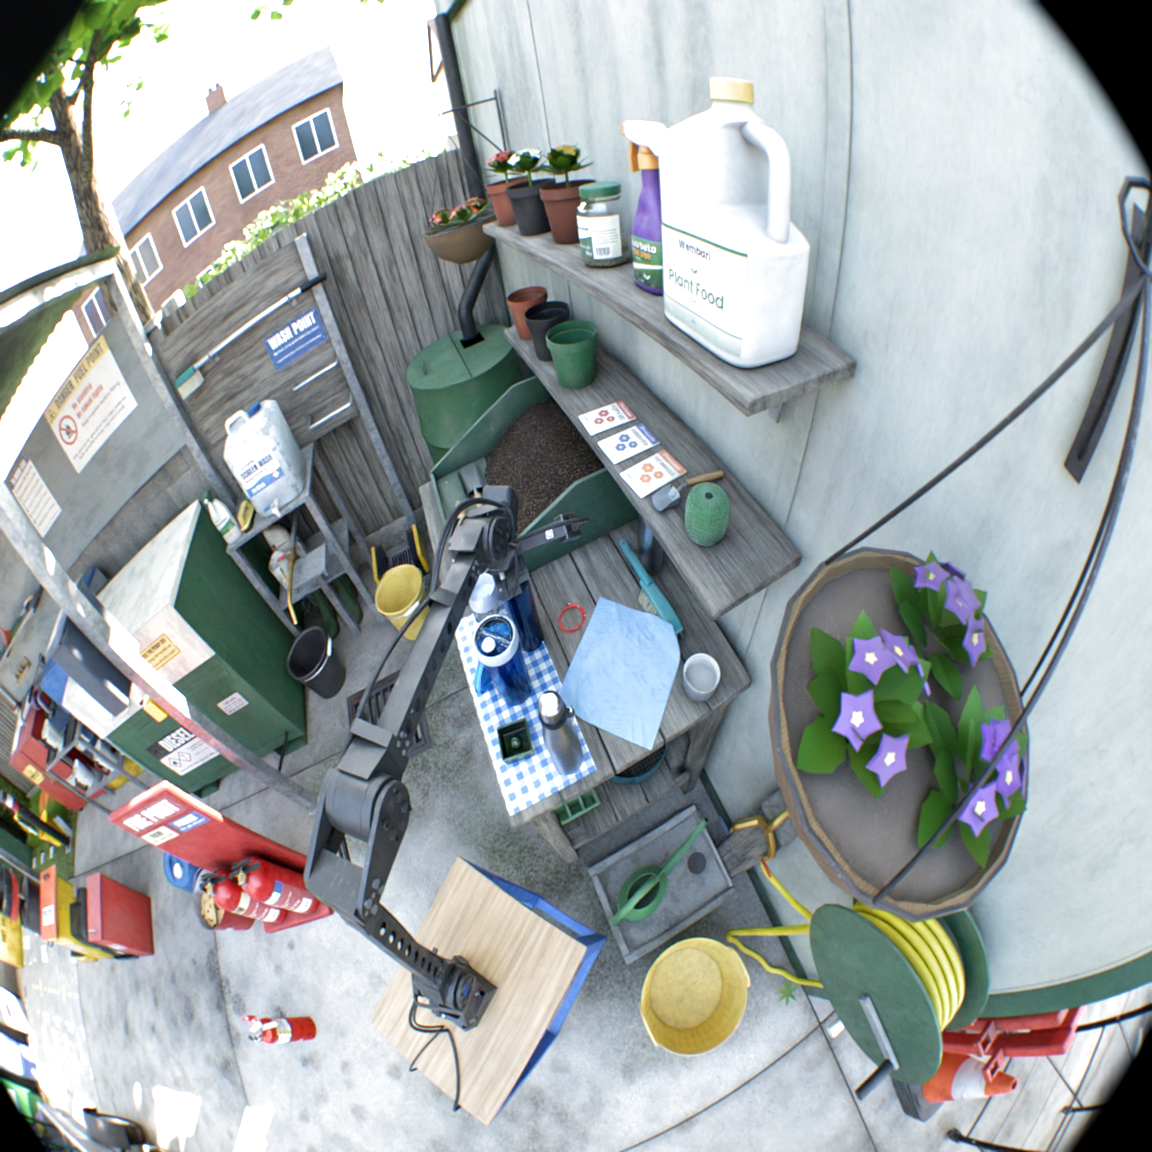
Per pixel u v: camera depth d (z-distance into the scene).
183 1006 1.175
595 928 1.432
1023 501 0.253
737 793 1.331
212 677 1.462
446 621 0.552
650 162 0.425
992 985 0.302
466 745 1.914
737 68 0.330
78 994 0.917
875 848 0.236
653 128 0.381
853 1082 0.849
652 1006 1.231
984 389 0.263
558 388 1.041
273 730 1.833
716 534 0.679
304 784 1.893
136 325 1.048
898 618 0.324
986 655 0.244
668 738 0.934
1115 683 0.148
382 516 2.522
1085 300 0.101
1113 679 0.151
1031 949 0.233
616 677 1.030
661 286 0.534
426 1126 1.016
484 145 1.315
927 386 0.337
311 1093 1.049
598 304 1.075
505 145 1.108
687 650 1.038
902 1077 0.327
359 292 1.667
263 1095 0.992
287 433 1.631
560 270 0.694
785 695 0.317
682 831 1.567
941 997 0.313
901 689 0.256
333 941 1.466
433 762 1.889
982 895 0.361
